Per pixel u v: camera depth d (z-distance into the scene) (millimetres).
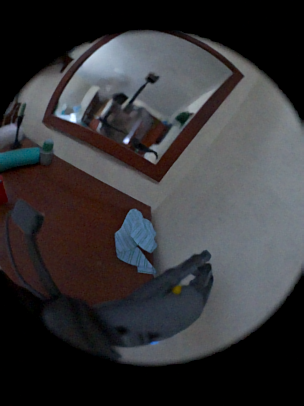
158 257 329
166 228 382
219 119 288
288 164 58
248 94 141
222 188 234
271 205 96
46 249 122
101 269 181
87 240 215
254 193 142
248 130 178
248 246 113
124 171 431
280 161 80
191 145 370
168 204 459
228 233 167
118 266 213
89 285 134
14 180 110
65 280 107
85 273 150
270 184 106
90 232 237
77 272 140
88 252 194
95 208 308
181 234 297
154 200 524
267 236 85
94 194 350
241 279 87
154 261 334
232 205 187
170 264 264
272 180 102
